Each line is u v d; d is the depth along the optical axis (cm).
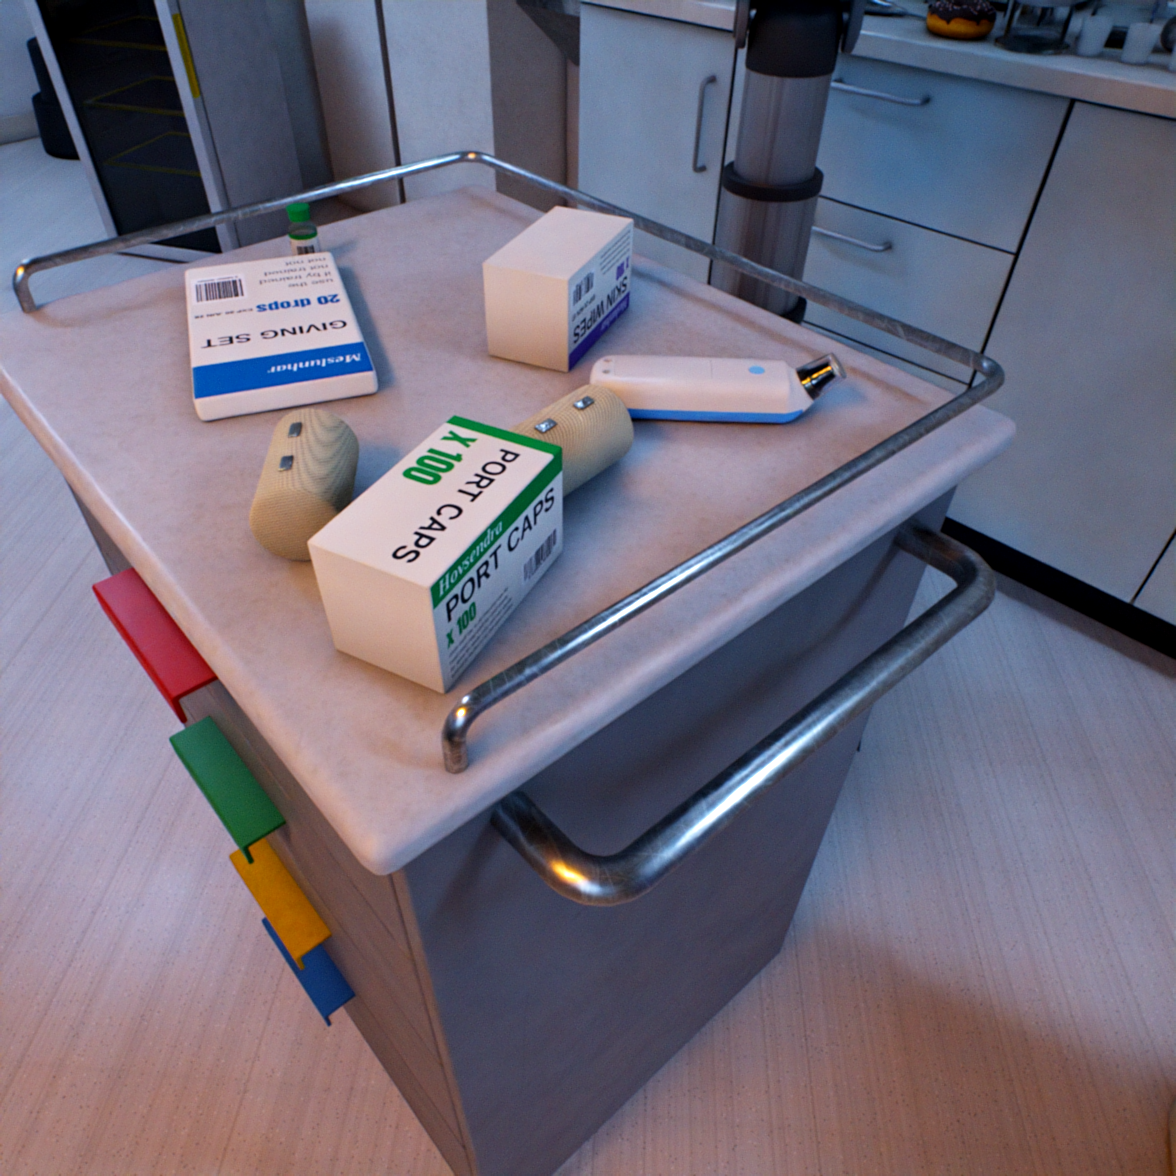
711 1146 106.3
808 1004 118.4
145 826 137.6
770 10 94.7
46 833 136.6
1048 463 156.6
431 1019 53.4
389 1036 78.5
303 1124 107.7
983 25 135.0
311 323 59.9
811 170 106.0
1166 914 128.0
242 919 126.6
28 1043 114.4
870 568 58.2
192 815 139.0
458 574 35.8
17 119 380.0
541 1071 70.5
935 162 145.0
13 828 137.2
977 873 132.5
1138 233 129.8
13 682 158.9
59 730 151.1
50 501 197.6
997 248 145.7
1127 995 119.6
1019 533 167.3
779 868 86.7
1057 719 153.8
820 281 170.9
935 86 139.4
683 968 83.0
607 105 186.0
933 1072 112.4
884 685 48.1
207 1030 115.6
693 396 52.6
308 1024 116.2
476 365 59.5
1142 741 150.5
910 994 119.5
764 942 101.3
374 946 58.1
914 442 48.1
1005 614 172.7
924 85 140.4
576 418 46.6
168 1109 108.9
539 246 57.8
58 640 166.5
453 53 251.8
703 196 180.3
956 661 163.6
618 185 194.6
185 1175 103.8
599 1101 89.6
